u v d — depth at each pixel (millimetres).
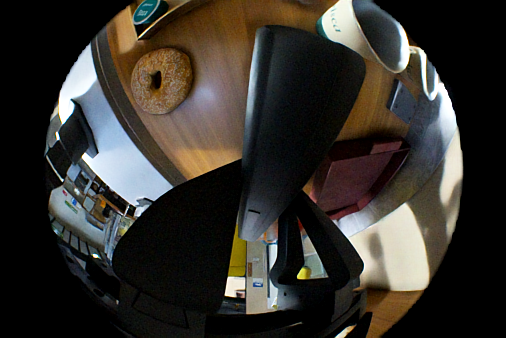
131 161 174
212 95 118
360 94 98
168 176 232
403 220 134
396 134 127
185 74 81
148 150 181
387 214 204
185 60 71
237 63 91
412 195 111
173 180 246
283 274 53
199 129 154
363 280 223
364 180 245
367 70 68
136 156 165
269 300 1068
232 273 949
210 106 129
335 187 264
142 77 65
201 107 129
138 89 72
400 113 81
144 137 169
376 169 209
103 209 765
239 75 102
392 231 171
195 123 146
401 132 118
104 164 174
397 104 73
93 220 1658
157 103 92
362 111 117
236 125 152
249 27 58
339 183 250
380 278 135
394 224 169
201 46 70
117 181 240
